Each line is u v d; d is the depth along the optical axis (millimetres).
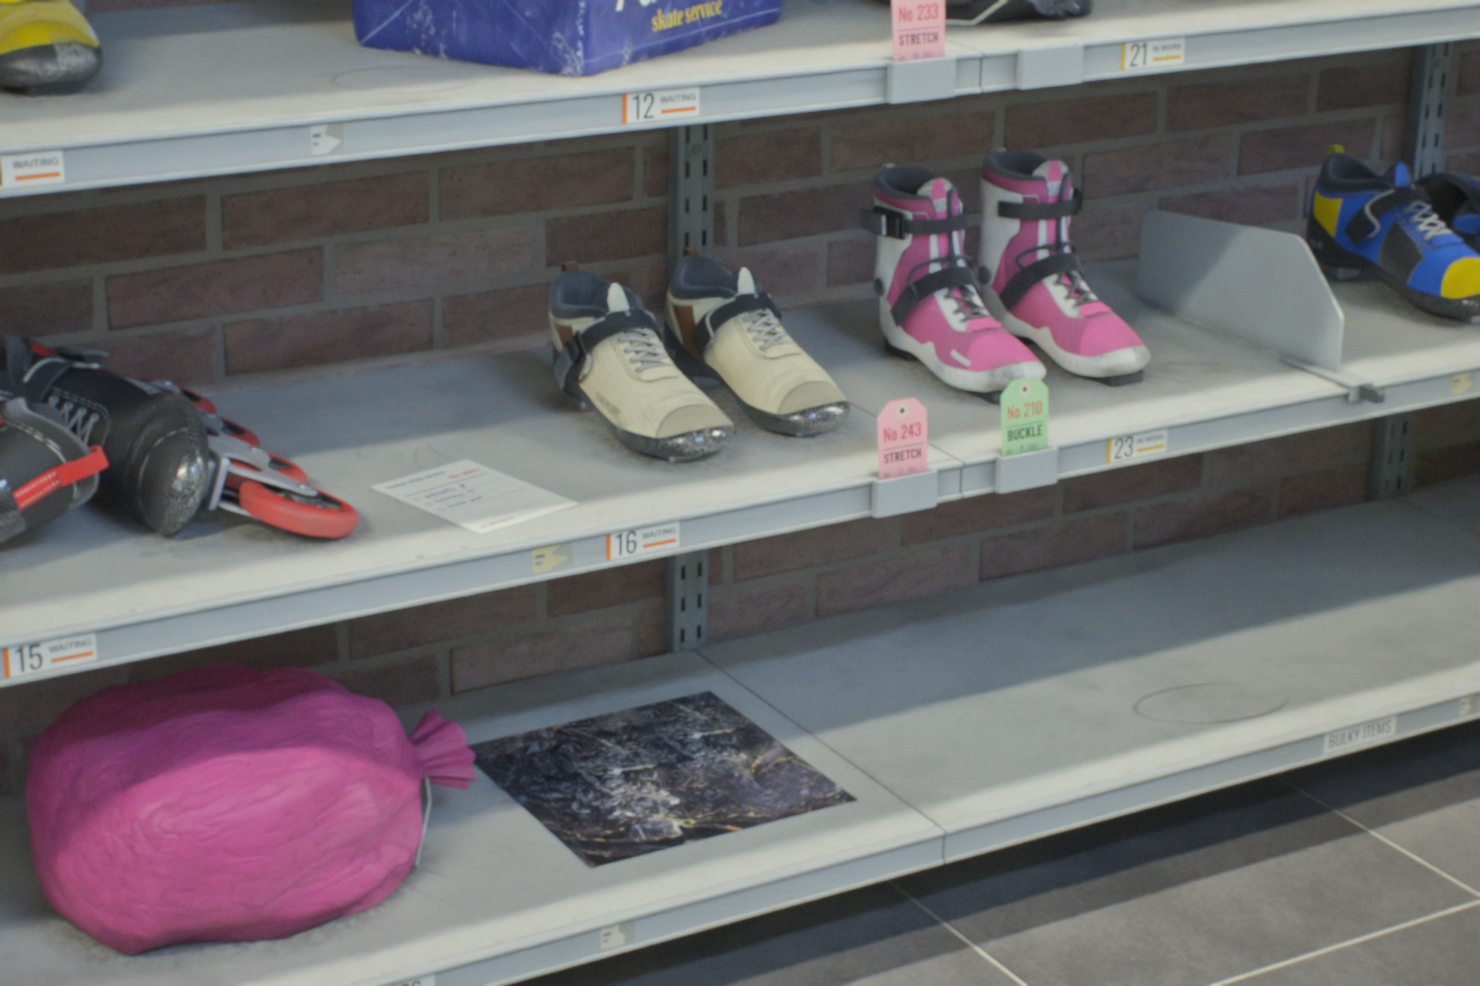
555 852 2406
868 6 2409
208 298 2471
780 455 2344
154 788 2145
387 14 2164
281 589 2037
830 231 2805
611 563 2180
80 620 1972
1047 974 2495
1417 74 3146
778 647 2850
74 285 2403
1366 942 2563
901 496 2301
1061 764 2594
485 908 2308
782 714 2696
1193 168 3030
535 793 2513
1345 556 3130
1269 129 3075
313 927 2269
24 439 2018
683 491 2253
